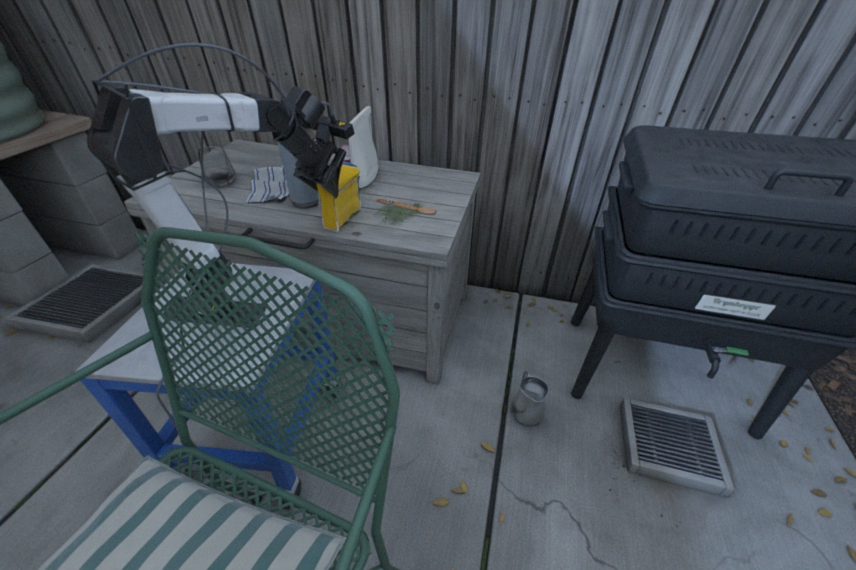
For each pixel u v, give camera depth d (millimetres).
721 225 945
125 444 1260
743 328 1084
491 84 1371
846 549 1116
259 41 1478
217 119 766
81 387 1408
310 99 896
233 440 1271
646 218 976
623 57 1250
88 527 629
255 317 589
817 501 1202
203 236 549
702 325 1121
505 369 1504
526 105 1385
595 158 1440
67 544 616
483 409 1373
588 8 1198
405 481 1188
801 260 962
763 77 1212
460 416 1351
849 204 867
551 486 1192
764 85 1222
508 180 1574
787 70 1194
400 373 1476
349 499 1148
